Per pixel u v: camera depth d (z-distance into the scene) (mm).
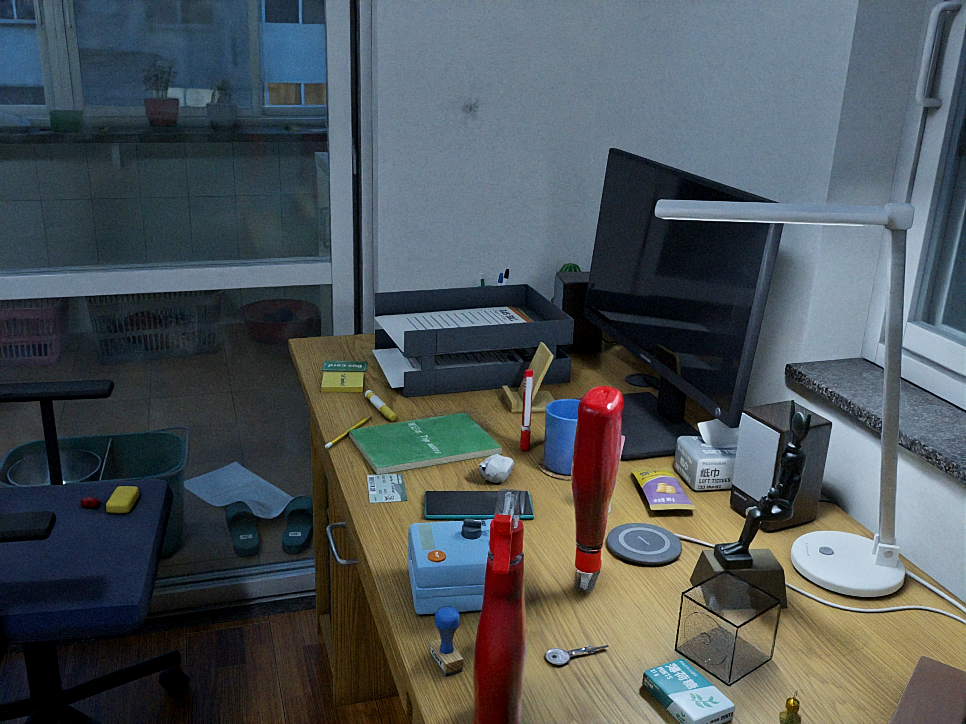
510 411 1687
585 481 1076
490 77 2042
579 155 2164
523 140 2112
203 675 2121
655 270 1567
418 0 1943
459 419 1617
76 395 1898
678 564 1234
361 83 2022
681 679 989
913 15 1333
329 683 2110
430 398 1730
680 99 1777
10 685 2069
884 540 1204
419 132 2037
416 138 2039
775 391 1554
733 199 1353
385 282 2130
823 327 1474
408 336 1691
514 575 869
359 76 2029
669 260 1524
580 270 2083
